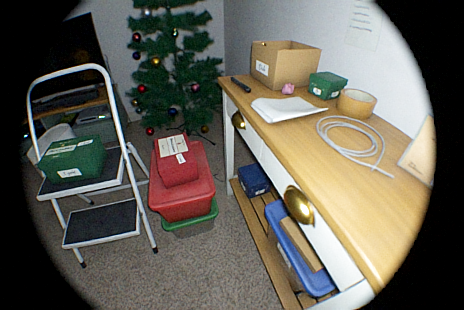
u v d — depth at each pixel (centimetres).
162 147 80.0
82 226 76.4
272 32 94.9
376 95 50.2
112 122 145.1
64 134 111.6
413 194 27.3
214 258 88.8
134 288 76.7
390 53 42.4
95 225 77.2
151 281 79.7
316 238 33.3
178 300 73.9
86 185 66.1
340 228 24.3
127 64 161.0
